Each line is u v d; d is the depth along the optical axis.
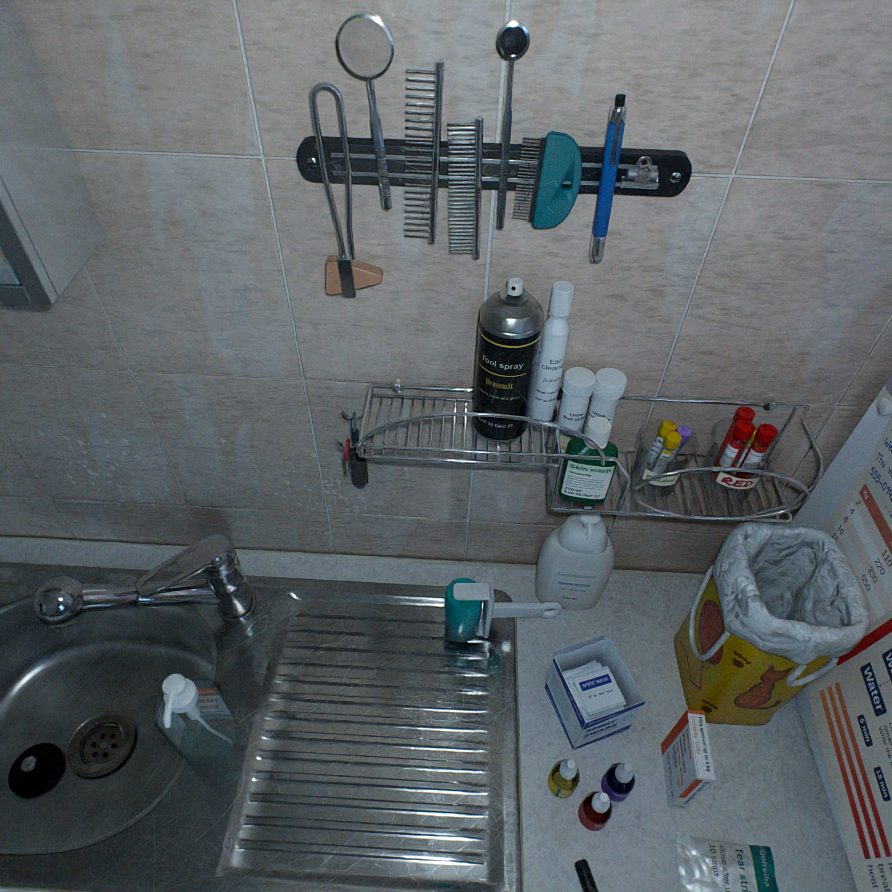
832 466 0.765
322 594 0.942
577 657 0.814
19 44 0.486
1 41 0.468
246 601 0.893
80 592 0.759
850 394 0.710
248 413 0.781
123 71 0.511
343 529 0.946
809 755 0.800
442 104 0.498
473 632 0.876
